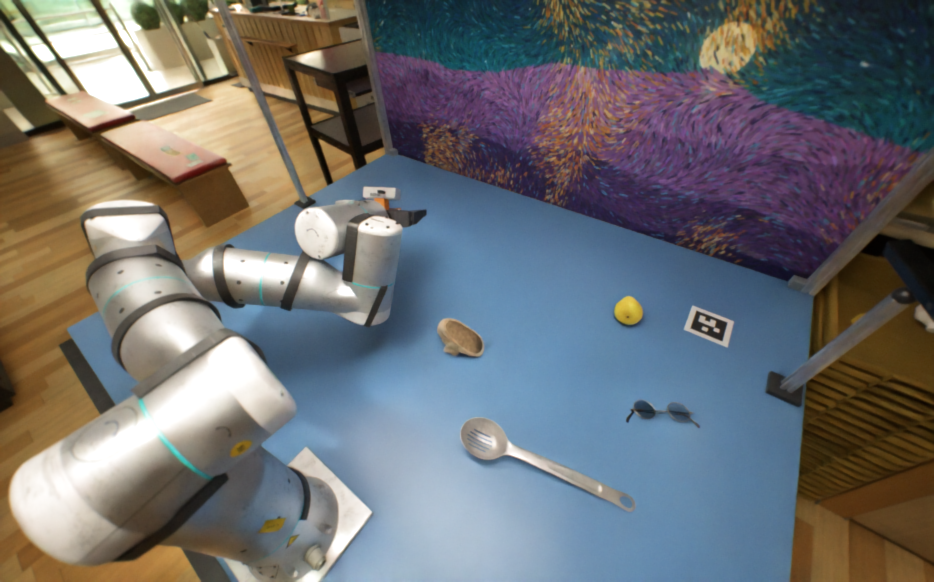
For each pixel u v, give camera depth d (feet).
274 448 2.372
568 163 3.811
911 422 2.829
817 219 2.812
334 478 2.183
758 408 2.408
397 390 2.630
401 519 2.051
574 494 2.099
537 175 4.138
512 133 4.002
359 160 6.607
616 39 2.894
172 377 1.140
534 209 4.207
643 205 3.592
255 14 12.902
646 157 3.300
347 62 6.060
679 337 2.841
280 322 3.151
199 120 14.273
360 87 5.999
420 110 4.618
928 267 1.689
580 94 3.316
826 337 2.953
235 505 1.304
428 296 3.289
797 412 2.376
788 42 2.341
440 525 2.022
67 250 8.435
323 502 1.979
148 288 1.431
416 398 2.578
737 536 1.922
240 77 16.149
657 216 3.574
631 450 2.257
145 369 1.264
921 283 1.651
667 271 3.372
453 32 3.702
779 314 2.954
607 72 3.075
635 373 2.636
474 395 2.573
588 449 2.273
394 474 2.223
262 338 3.034
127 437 1.007
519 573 1.856
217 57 18.309
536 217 4.090
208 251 2.028
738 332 2.848
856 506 3.837
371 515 2.052
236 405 1.125
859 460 3.277
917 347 3.187
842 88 2.320
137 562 4.076
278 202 9.523
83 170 11.499
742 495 2.055
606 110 3.264
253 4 13.651
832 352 2.111
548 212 4.150
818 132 2.512
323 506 1.961
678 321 2.953
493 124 4.081
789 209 2.882
